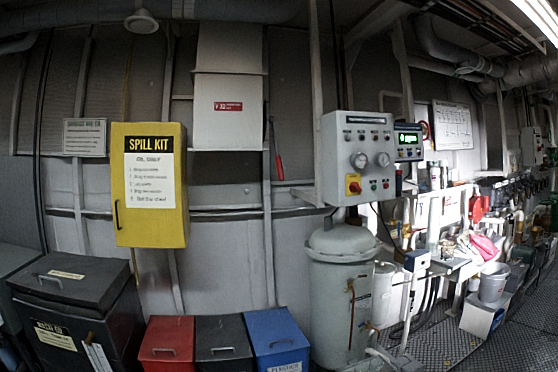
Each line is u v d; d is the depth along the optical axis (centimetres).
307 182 148.1
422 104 187.8
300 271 144.8
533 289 140.2
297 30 155.5
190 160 129.2
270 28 150.1
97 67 115.3
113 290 76.9
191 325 101.3
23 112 95.7
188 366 73.2
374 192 97.8
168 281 120.0
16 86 91.1
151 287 116.1
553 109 253.9
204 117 108.8
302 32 156.7
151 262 118.4
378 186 98.6
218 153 134.3
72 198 106.8
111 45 118.7
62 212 103.3
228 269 131.9
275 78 148.2
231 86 113.8
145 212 90.8
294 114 149.8
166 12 85.5
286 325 108.0
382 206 167.0
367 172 97.5
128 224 87.8
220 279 129.7
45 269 67.6
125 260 102.2
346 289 101.7
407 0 88.3
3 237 77.6
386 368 86.8
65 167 107.0
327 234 113.8
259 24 120.7
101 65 116.2
